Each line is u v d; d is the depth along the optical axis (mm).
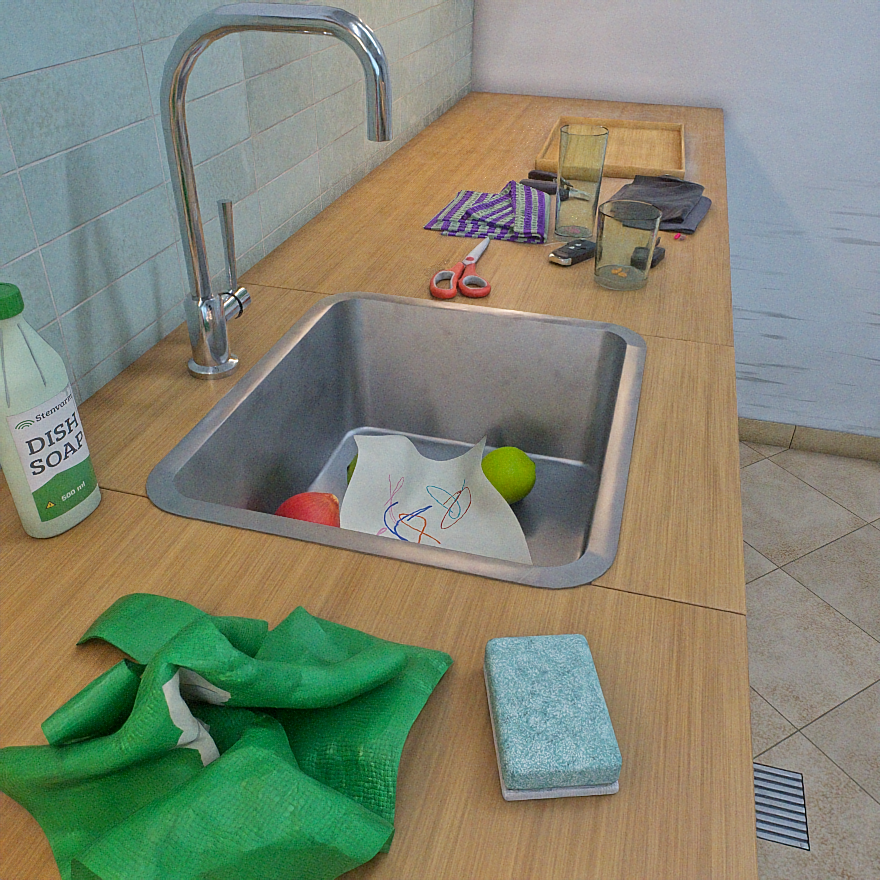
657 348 896
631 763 467
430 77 1699
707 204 1275
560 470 1014
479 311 965
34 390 564
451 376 1011
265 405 836
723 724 490
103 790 419
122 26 755
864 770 1478
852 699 1609
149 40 796
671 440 745
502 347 973
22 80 651
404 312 984
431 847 425
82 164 733
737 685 515
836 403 2238
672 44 1879
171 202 875
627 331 926
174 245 894
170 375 832
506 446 1041
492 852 423
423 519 930
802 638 1740
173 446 727
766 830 1383
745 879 413
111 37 743
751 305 2155
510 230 1180
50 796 417
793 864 1333
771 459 2293
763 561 1940
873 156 1892
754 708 1588
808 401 2256
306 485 966
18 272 680
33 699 499
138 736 377
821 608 1814
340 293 1003
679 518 652
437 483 986
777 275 2095
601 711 461
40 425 577
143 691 380
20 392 556
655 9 1850
